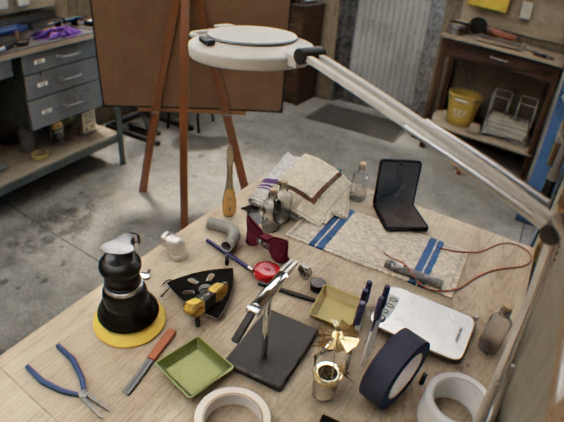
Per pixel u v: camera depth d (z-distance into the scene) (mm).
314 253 950
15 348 675
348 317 793
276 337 734
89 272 1932
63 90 2208
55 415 587
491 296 869
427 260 949
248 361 688
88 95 2358
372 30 3601
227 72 2109
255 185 1169
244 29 565
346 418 629
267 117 3584
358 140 3331
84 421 586
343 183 1154
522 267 954
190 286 815
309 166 1141
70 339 706
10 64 1891
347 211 1079
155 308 740
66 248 2055
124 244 675
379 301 631
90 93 2365
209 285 825
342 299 823
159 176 2682
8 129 2624
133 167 2756
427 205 2618
